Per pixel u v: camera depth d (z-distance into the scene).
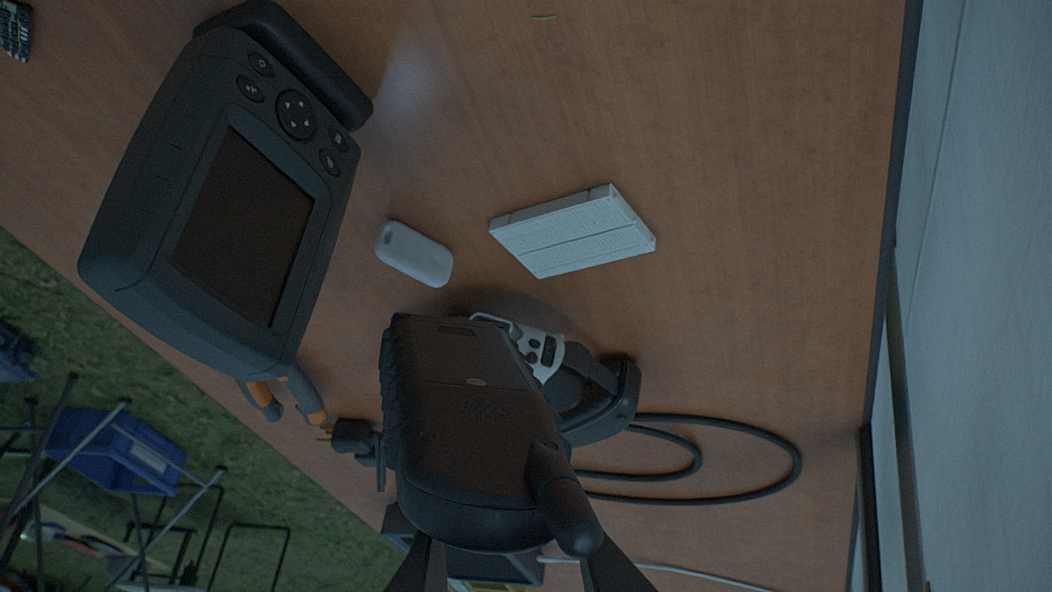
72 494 4.084
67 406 3.073
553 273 0.545
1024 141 0.307
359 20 0.406
